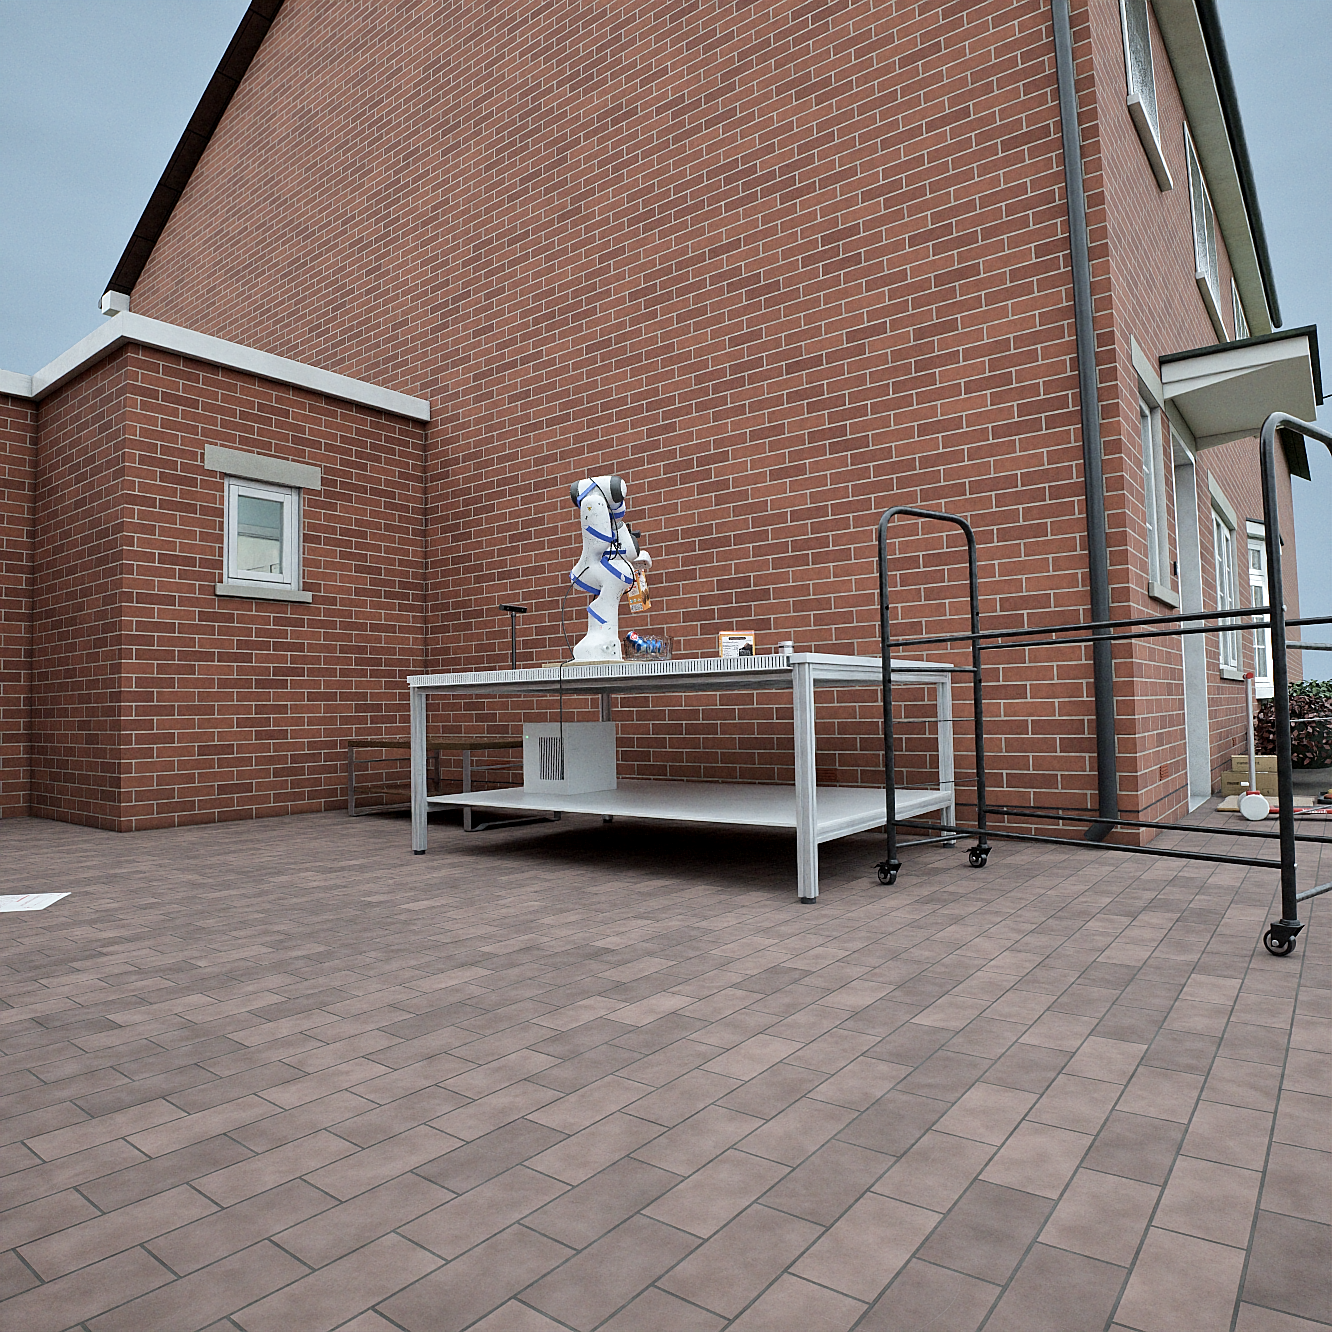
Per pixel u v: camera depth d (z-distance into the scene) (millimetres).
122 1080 1455
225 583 5215
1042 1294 880
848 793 3732
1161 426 4481
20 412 5559
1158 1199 1043
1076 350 3725
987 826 3905
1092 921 2413
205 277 8498
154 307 9184
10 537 5494
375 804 5898
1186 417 5131
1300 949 2061
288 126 7662
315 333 7259
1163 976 1907
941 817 3744
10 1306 869
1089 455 3591
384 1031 1693
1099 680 3551
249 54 8162
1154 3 5462
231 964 2159
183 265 8804
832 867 3350
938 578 4069
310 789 5536
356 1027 1716
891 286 4238
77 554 5131
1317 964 1938
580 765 3996
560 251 5581
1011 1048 1540
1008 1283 901
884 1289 900
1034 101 3842
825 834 2839
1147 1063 1449
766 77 4690
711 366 4860
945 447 4063
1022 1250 957
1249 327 10484
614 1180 1136
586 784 4021
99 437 4987
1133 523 3721
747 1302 887
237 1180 1136
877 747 4227
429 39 6480
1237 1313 831
